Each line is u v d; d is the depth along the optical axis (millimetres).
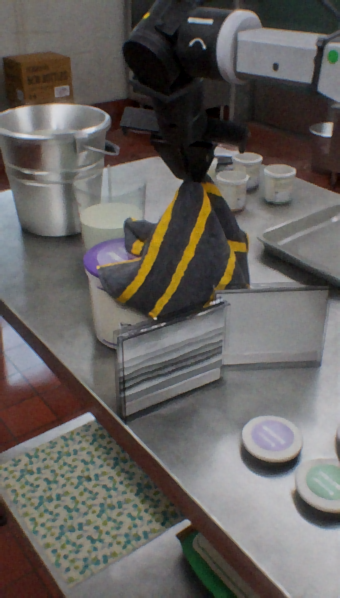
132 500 1523
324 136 4030
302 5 4536
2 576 1576
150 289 814
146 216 1290
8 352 2401
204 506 646
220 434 738
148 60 593
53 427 2045
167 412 770
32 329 926
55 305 984
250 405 783
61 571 1354
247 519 632
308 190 1428
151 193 1401
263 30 543
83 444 1686
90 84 5172
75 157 1124
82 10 4890
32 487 1555
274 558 594
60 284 1042
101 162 1192
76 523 1463
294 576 577
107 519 1474
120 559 1382
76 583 1329
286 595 563
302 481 657
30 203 1167
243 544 607
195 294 843
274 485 671
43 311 969
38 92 4520
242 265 881
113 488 1555
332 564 589
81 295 1012
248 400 791
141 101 5159
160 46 578
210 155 748
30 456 1646
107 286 803
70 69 4619
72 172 1136
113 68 5245
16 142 1103
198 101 668
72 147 1110
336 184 3976
